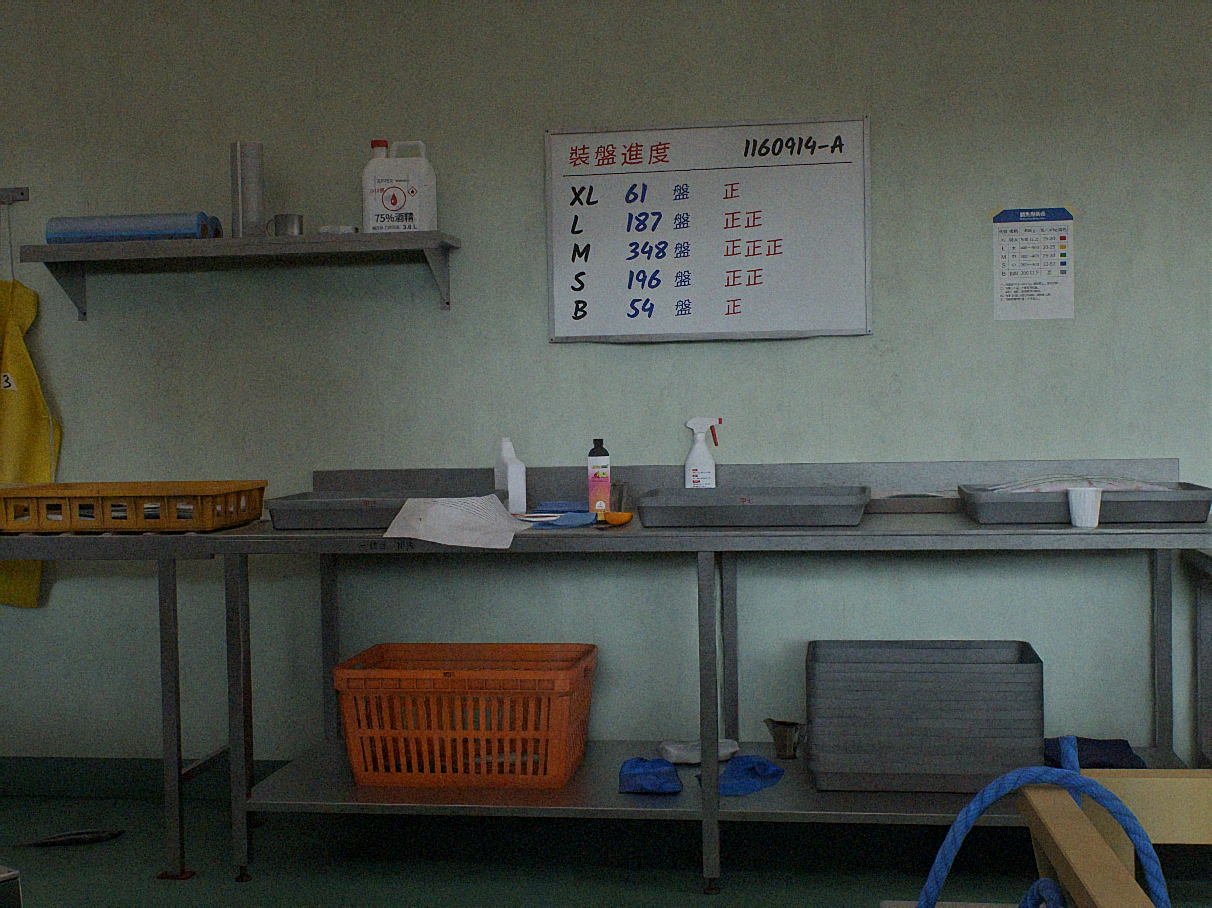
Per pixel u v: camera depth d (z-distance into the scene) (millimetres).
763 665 4450
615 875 3879
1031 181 4293
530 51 4481
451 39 4513
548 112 4480
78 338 4714
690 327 4427
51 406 4735
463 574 4568
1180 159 4234
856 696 3814
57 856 4141
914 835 4177
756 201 4386
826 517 3721
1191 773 856
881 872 3861
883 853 4019
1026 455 4322
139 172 4666
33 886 3885
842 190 4351
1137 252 4259
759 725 4458
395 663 4375
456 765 4187
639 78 4439
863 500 3697
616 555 4500
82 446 4725
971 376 4336
